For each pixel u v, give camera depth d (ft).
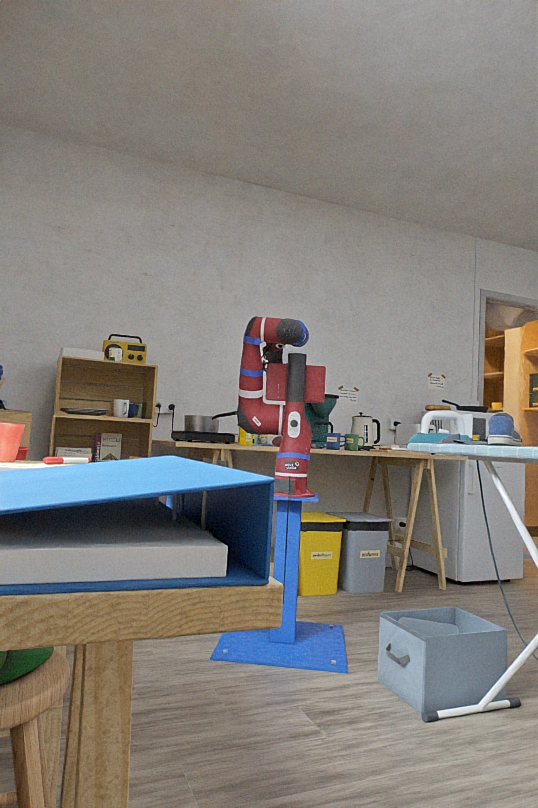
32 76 8.638
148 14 7.232
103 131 10.106
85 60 8.197
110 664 1.516
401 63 7.889
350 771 4.618
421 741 5.155
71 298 10.333
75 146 10.492
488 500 11.405
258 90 8.675
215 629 1.069
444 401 12.275
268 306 11.834
